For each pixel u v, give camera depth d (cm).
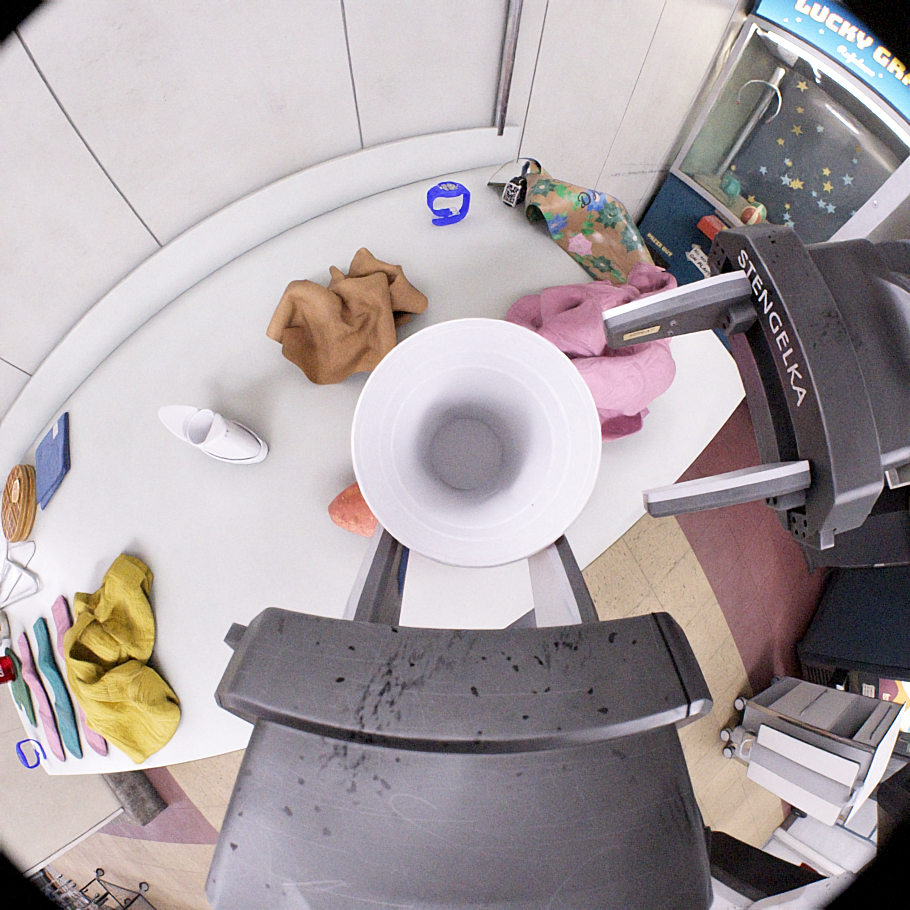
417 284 40.8
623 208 38.7
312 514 31.6
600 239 43.0
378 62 24.8
